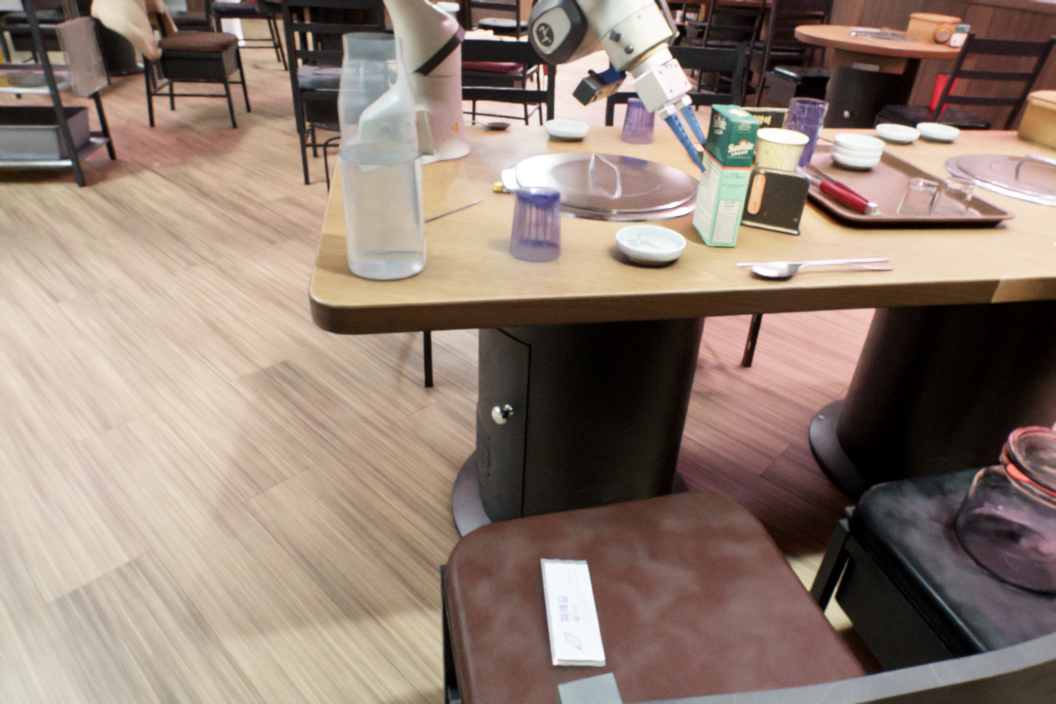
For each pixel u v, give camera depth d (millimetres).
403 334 2098
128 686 1105
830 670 701
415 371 1929
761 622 746
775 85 4292
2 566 1287
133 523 1395
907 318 1445
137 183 3080
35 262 2357
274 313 2159
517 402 1191
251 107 4397
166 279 2309
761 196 1008
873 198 1186
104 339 1971
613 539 835
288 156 3560
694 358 1226
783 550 1442
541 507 1281
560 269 862
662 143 1428
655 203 1063
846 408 1690
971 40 2821
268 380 1849
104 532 1370
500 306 788
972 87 3937
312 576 1311
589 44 971
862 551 919
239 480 1518
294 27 2872
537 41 968
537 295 797
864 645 1257
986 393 1376
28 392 1740
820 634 738
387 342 2052
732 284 856
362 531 1414
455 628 730
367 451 1627
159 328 2040
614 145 1390
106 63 4893
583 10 914
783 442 1757
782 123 1498
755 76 6299
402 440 1670
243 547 1360
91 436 1612
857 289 885
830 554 982
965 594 797
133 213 2781
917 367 1442
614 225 1005
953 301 931
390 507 1477
